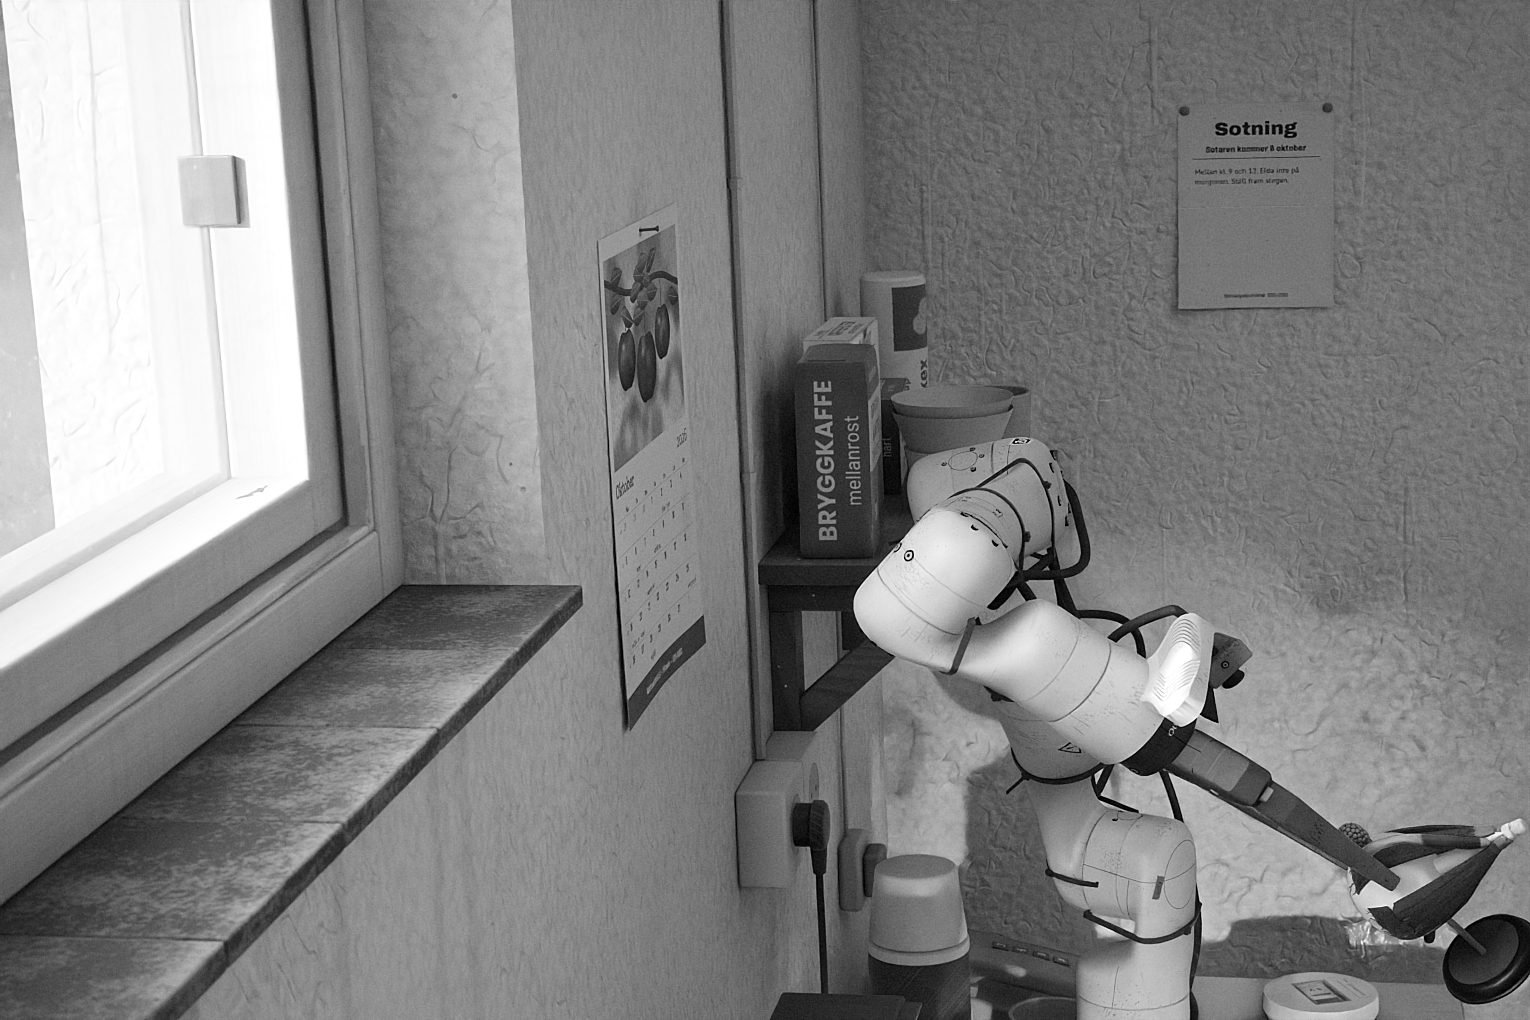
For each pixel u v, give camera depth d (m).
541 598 1.756
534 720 1.764
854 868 2.849
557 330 1.815
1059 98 2.964
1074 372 3.026
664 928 2.111
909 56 2.979
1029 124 2.975
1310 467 3.009
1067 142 2.973
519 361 1.761
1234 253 2.969
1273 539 3.032
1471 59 2.891
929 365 3.049
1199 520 3.040
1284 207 2.951
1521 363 2.950
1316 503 3.016
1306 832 1.972
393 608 1.745
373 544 1.743
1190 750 1.960
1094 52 2.948
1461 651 3.027
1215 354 2.998
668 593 2.114
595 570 1.910
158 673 1.432
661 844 2.100
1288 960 3.135
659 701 2.093
